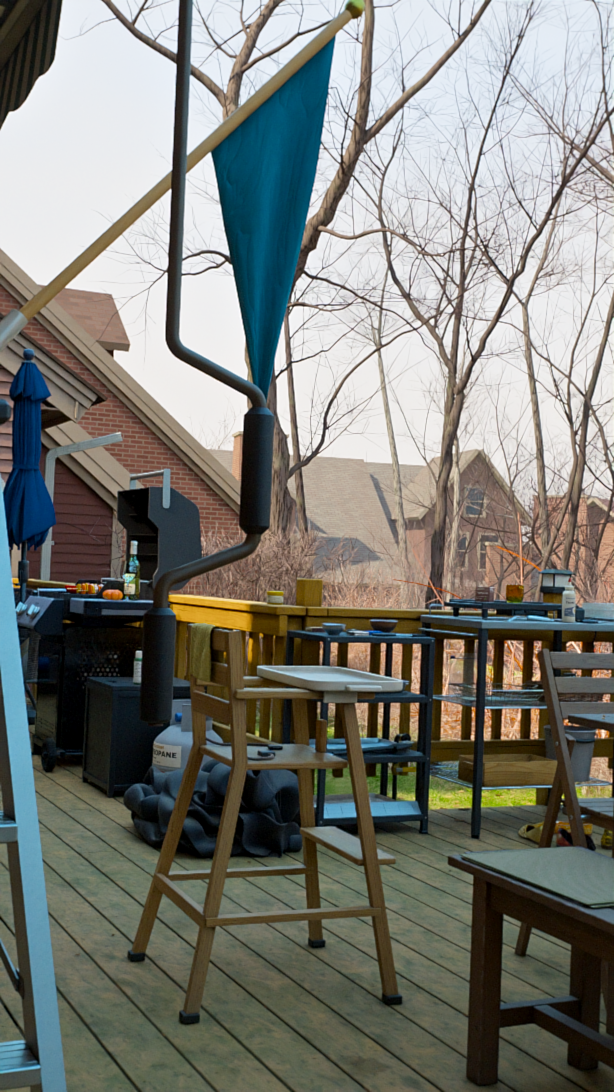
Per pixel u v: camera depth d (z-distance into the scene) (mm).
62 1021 3003
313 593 5625
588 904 2424
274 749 3428
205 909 3081
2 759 1563
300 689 3221
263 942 3695
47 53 2552
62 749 6630
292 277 2491
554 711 3509
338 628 5216
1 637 1560
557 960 3647
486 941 2728
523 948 3660
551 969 3558
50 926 3772
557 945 3807
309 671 3642
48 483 10843
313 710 5626
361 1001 3224
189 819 4742
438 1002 3245
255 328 2454
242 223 2453
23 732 1539
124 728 5890
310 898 3648
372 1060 2839
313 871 3643
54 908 3970
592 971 2844
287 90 2494
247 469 1023
